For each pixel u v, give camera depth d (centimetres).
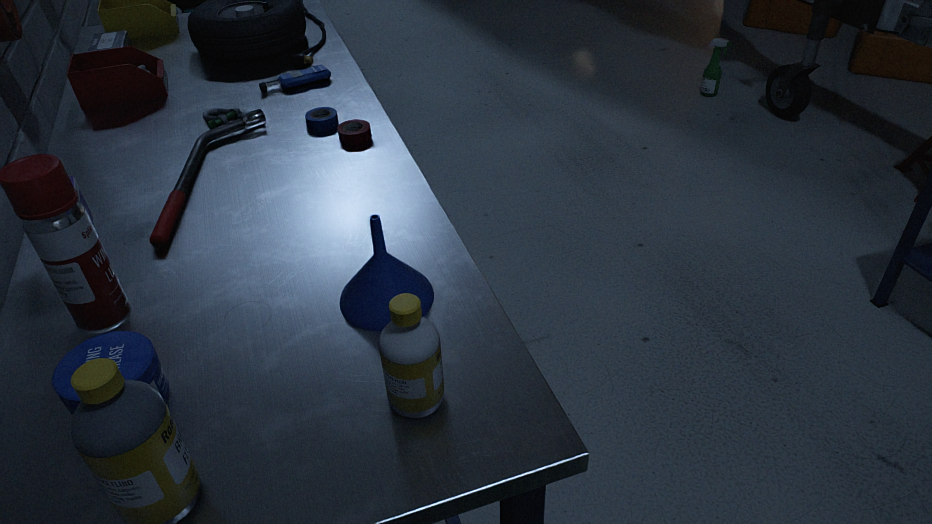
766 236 240.6
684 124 308.3
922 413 178.5
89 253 77.8
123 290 85.2
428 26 422.5
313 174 110.8
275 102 133.0
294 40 153.0
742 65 355.9
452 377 75.1
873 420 177.4
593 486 165.5
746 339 201.9
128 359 70.6
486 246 243.0
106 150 120.3
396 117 326.3
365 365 77.1
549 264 233.5
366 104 130.6
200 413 72.7
